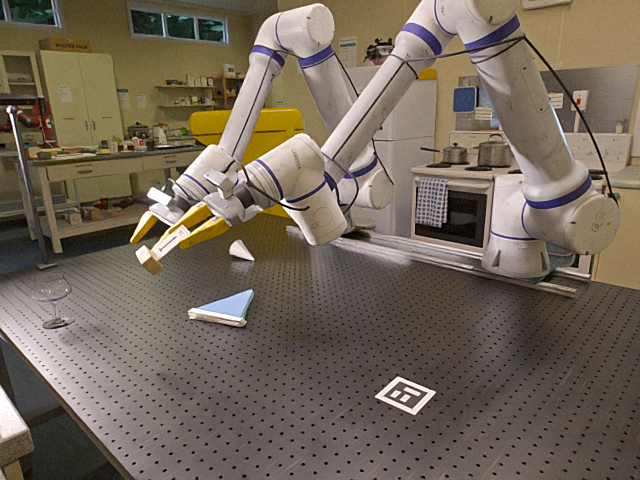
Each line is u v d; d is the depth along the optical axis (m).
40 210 5.454
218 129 2.749
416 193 3.253
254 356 1.003
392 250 1.643
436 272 1.472
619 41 2.728
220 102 8.223
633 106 2.754
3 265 4.083
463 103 3.439
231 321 1.141
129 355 1.021
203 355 1.013
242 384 0.902
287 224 2.129
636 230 2.345
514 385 0.875
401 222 3.527
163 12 7.226
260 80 1.439
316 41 1.345
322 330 1.111
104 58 6.187
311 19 1.316
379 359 0.978
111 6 6.604
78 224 4.501
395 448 0.723
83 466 1.734
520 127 1.041
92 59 6.080
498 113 1.059
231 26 8.100
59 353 1.038
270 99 8.372
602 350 0.989
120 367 0.974
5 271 3.925
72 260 1.692
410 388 0.874
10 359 2.508
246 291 1.307
